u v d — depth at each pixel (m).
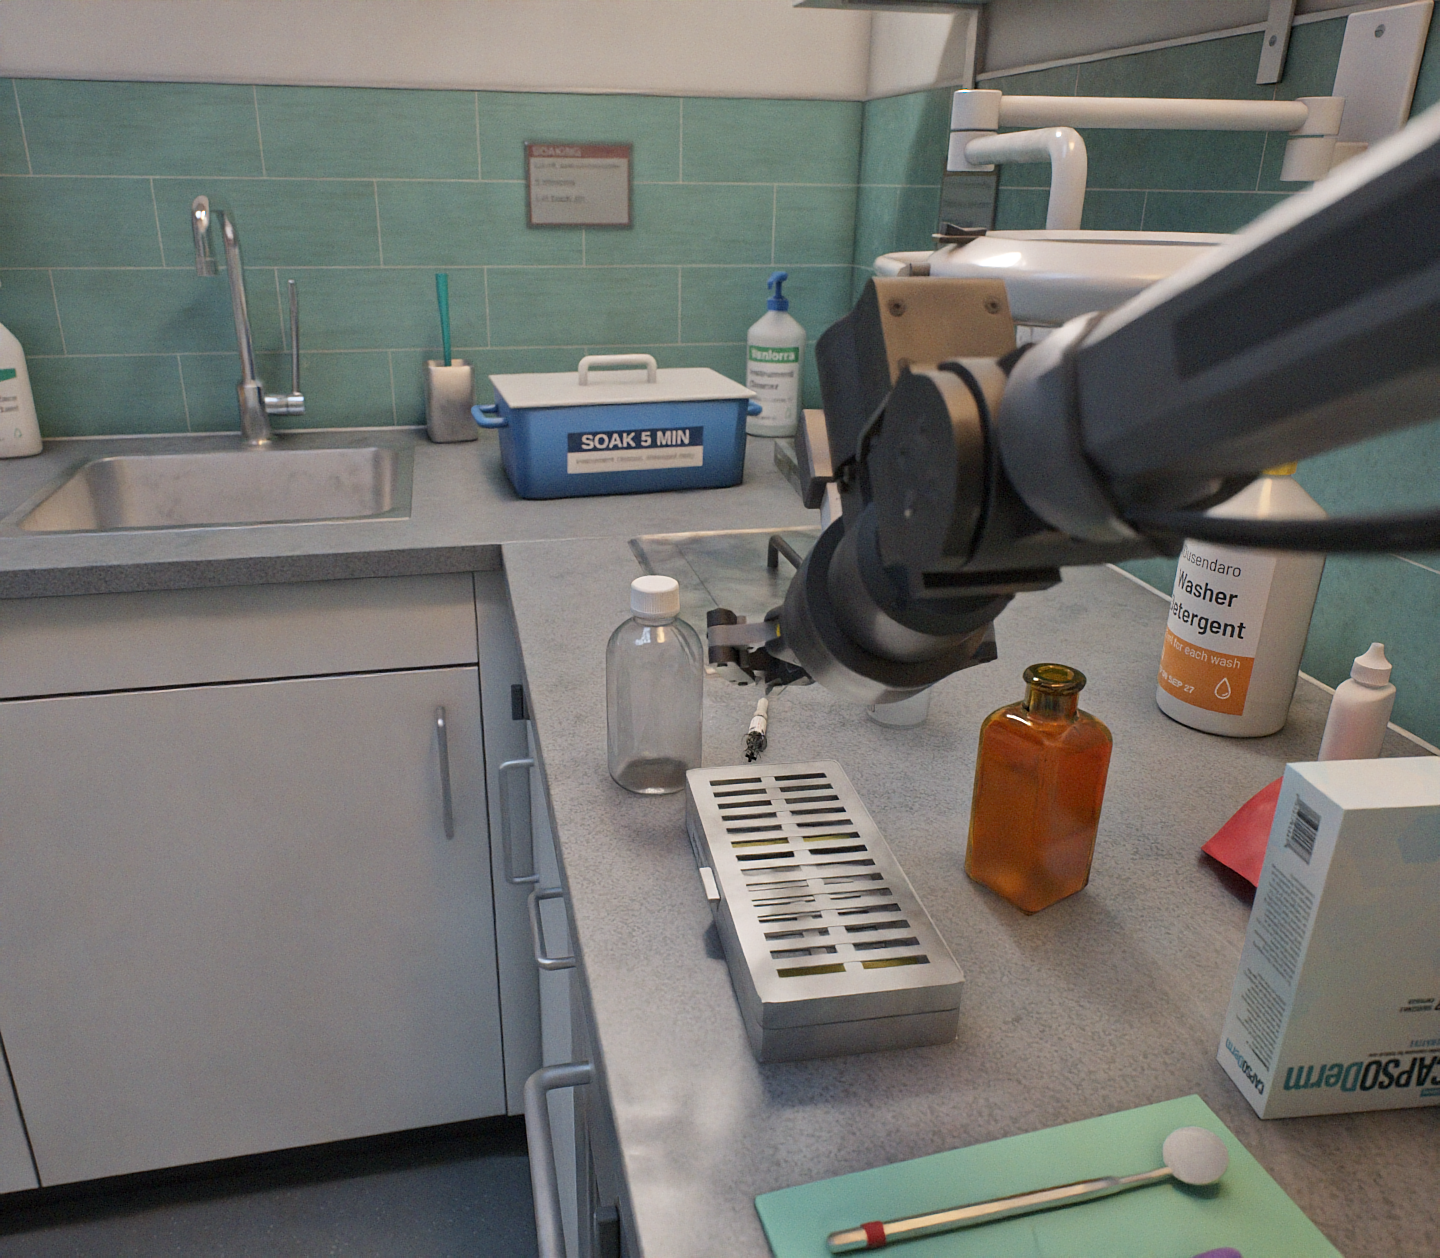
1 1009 1.277
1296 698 0.843
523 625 0.964
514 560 1.127
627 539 1.197
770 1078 0.480
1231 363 0.194
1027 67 1.218
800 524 1.257
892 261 0.516
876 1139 0.450
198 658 1.178
